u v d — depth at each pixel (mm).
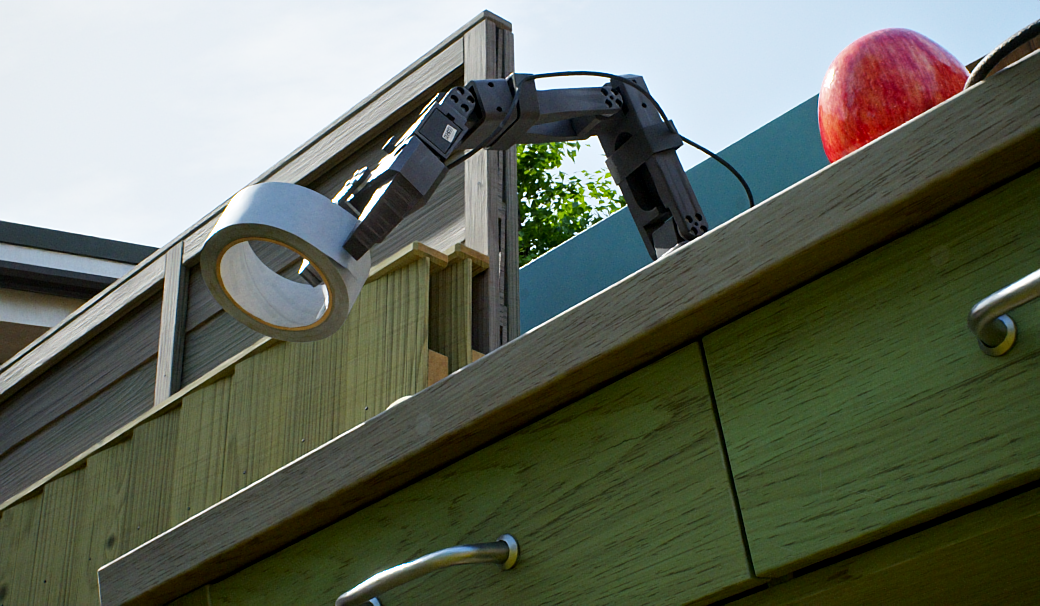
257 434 1893
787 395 940
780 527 933
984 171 853
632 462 1012
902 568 914
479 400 1064
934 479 871
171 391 2258
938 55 921
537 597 1052
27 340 5711
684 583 974
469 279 1797
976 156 841
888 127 906
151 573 1288
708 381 983
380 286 1810
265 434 1883
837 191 896
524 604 1059
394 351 1757
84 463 2175
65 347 2530
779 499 936
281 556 1232
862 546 956
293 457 1818
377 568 1158
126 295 2437
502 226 1875
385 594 1149
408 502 1144
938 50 925
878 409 899
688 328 981
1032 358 841
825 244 903
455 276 1809
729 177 2050
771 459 943
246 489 1219
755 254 928
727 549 956
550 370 1025
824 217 899
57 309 5640
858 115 914
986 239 866
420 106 2067
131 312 2454
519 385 1041
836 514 909
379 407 1740
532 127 1397
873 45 923
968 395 863
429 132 1291
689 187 1408
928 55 918
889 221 890
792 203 915
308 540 1213
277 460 1853
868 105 911
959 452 863
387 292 1799
